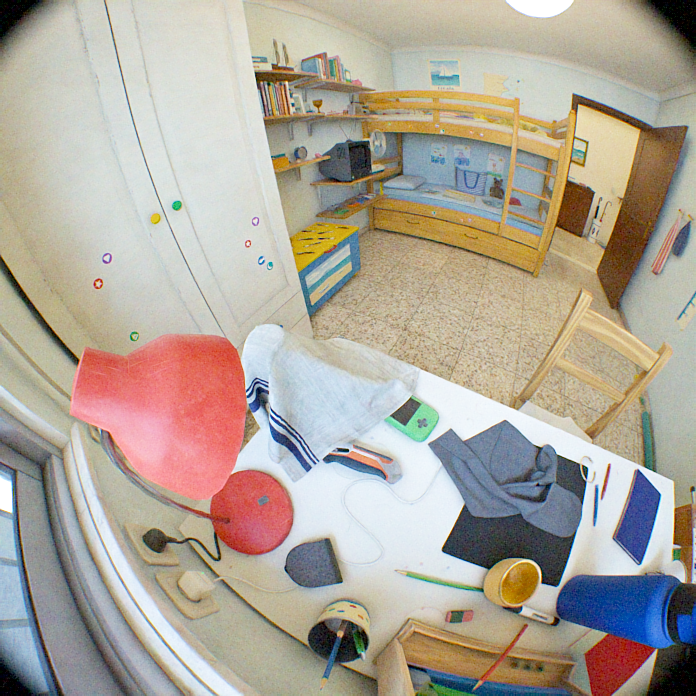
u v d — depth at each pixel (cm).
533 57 71.0
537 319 156.9
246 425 127.9
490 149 192.6
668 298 71.7
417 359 146.0
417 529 31.9
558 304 166.2
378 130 166.4
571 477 30.0
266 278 107.5
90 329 48.0
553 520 25.9
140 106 28.9
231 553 30.4
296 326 140.3
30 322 26.9
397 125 166.3
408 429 42.1
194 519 34.2
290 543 32.0
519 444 37.1
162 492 43.0
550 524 25.7
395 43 123.1
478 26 58.3
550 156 109.4
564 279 191.0
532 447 35.4
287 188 157.6
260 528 32.0
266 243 98.9
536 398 116.2
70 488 17.5
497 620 17.2
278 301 120.2
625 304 139.7
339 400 41.1
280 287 118.3
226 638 13.7
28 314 27.0
